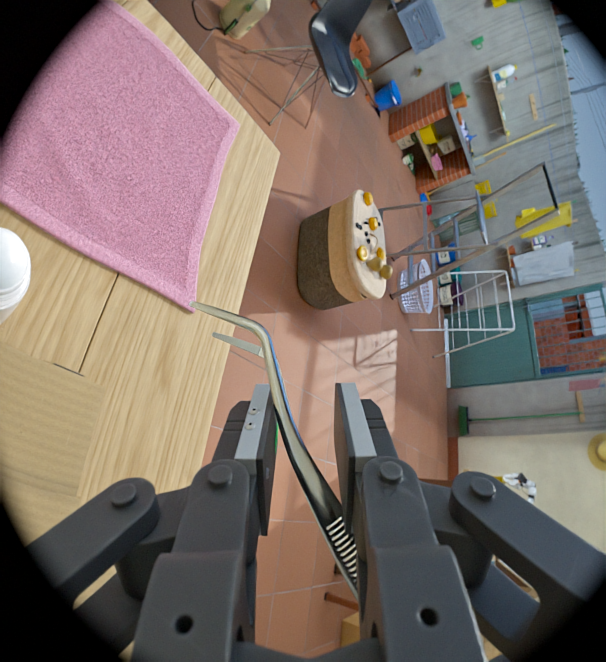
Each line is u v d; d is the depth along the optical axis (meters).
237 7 1.572
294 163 2.053
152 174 0.340
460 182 4.621
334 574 1.753
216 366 0.379
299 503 1.623
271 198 1.812
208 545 0.050
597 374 3.108
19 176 0.229
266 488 0.078
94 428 0.262
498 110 3.636
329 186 2.384
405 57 3.340
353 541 0.083
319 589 1.632
